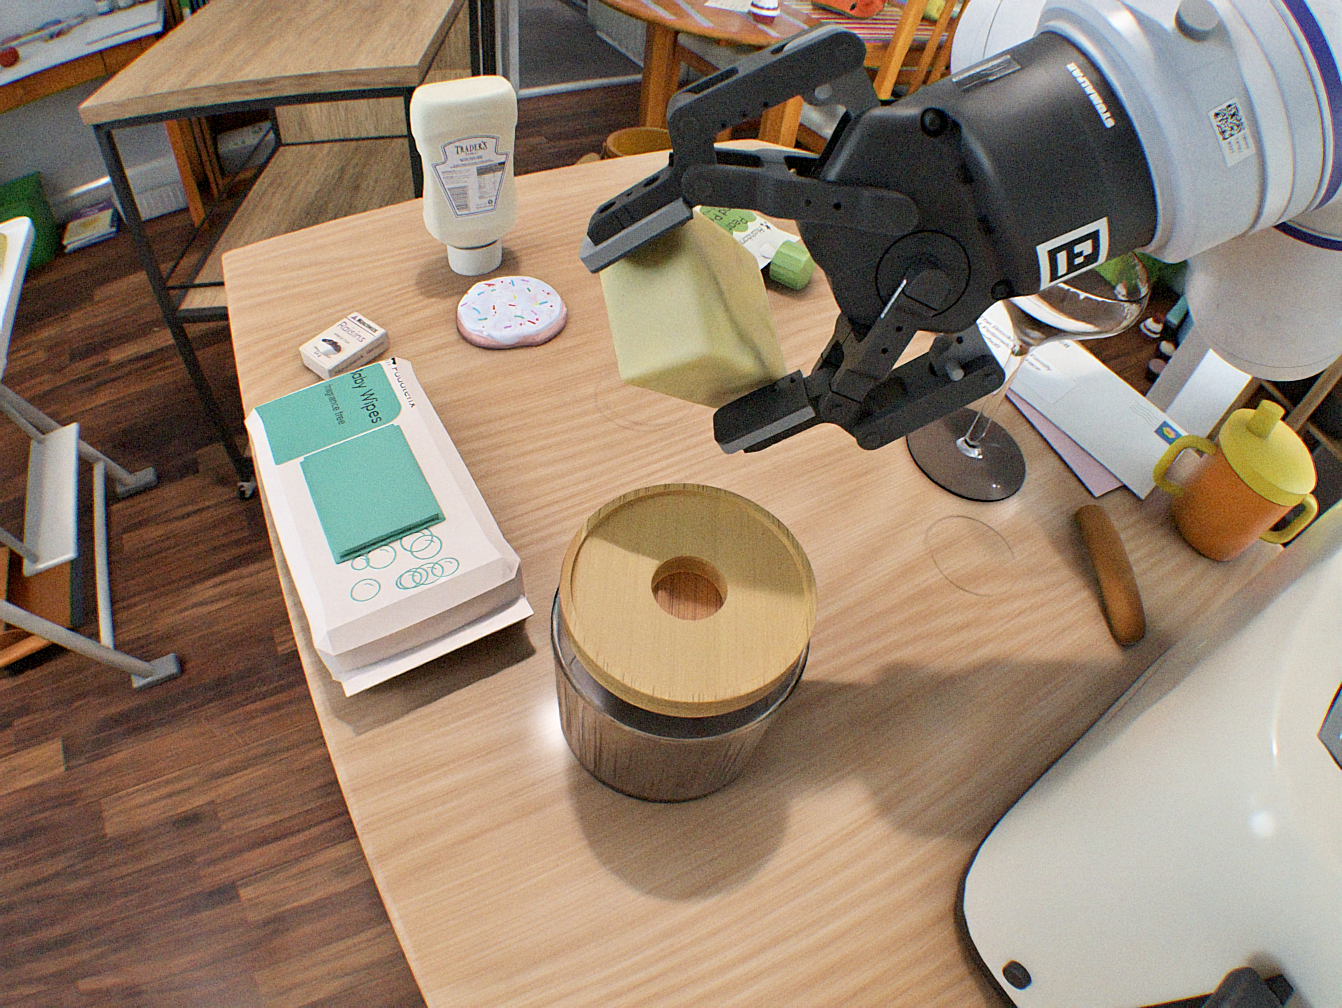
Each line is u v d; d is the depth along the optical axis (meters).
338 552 0.324
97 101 0.783
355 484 0.349
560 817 0.313
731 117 0.193
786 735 0.347
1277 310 0.261
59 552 1.010
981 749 0.347
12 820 0.977
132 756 1.102
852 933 0.289
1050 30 0.183
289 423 0.377
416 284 0.538
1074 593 0.412
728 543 0.281
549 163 2.471
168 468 1.506
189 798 1.076
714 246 0.253
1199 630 0.310
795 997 0.270
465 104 0.440
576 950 0.277
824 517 0.432
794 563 0.278
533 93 2.844
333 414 0.383
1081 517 0.437
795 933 0.288
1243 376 1.017
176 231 2.107
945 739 0.350
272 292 0.523
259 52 0.876
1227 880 0.155
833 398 0.257
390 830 0.300
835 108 1.894
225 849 1.035
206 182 2.315
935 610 0.398
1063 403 0.514
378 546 0.333
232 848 1.038
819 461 0.459
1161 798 0.184
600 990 0.267
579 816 0.314
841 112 1.879
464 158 0.471
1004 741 0.351
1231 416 0.407
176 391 1.656
